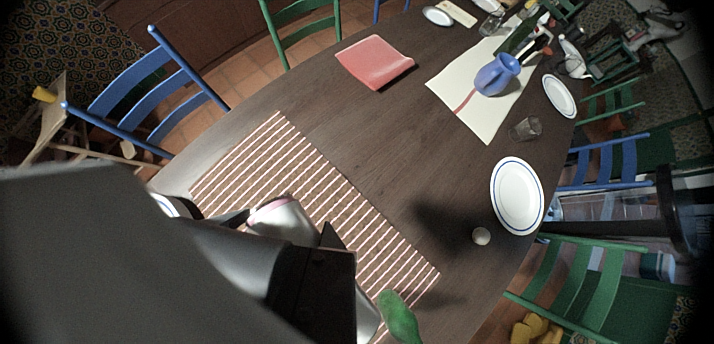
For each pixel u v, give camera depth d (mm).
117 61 957
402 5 1829
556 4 1219
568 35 846
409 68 572
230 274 51
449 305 384
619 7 1291
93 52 778
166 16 814
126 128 458
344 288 66
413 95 541
